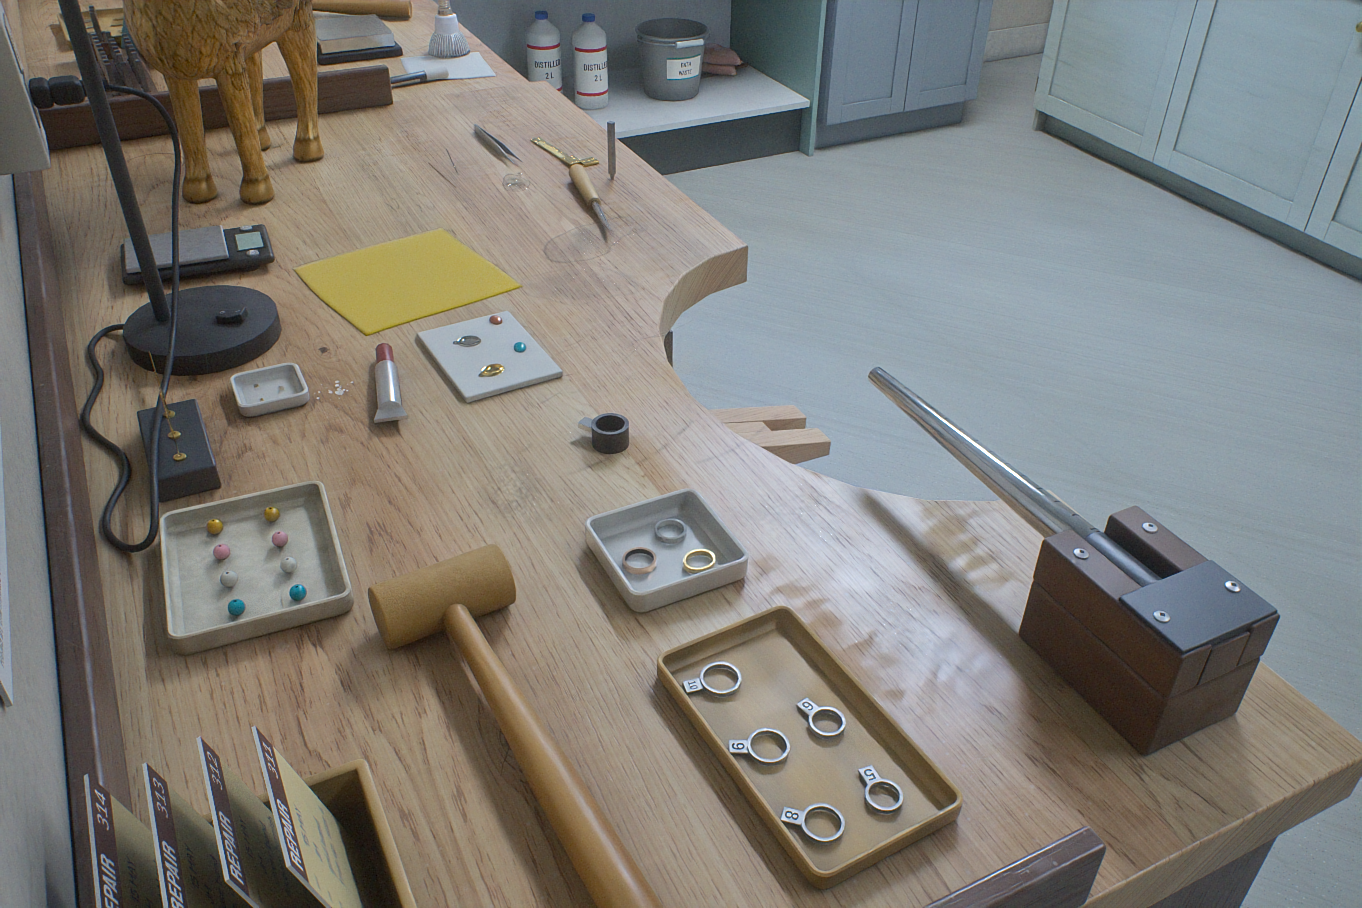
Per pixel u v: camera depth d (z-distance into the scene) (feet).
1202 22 10.567
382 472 2.543
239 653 2.091
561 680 2.052
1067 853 1.613
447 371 2.856
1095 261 10.252
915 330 9.176
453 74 4.981
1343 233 9.866
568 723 1.972
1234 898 2.163
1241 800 1.872
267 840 1.506
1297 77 9.904
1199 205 11.304
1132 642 1.882
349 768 1.647
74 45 2.536
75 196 3.706
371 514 2.423
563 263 3.396
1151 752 1.935
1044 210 11.142
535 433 2.678
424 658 2.089
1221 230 10.836
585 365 2.929
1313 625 6.513
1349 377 8.714
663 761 1.910
